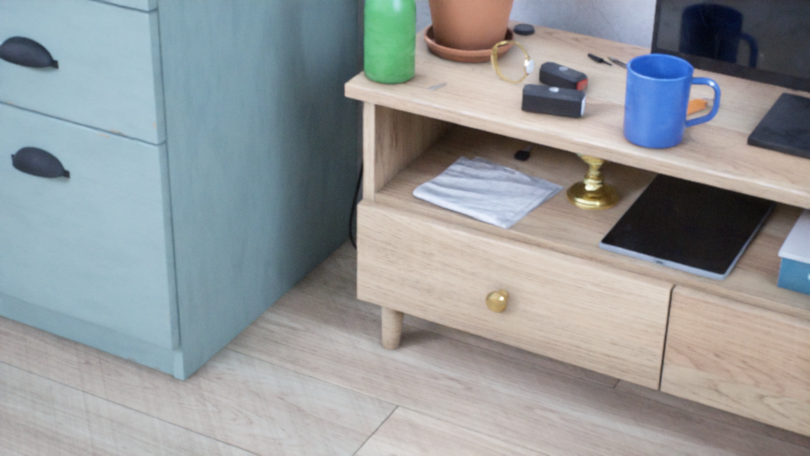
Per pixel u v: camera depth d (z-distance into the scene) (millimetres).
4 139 2121
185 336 2163
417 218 2089
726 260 1966
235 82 2113
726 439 2094
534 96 1941
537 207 2100
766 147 1871
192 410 2130
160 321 2130
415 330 2320
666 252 1981
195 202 2098
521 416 2131
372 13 1982
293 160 2319
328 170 2432
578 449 2068
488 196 2116
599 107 1974
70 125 2046
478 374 2220
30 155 2087
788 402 1924
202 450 2052
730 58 1916
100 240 2117
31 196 2146
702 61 1936
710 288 1930
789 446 2083
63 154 2077
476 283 2082
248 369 2220
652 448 2073
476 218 2065
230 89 2106
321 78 2334
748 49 1899
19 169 2097
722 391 1965
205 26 2011
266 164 2248
